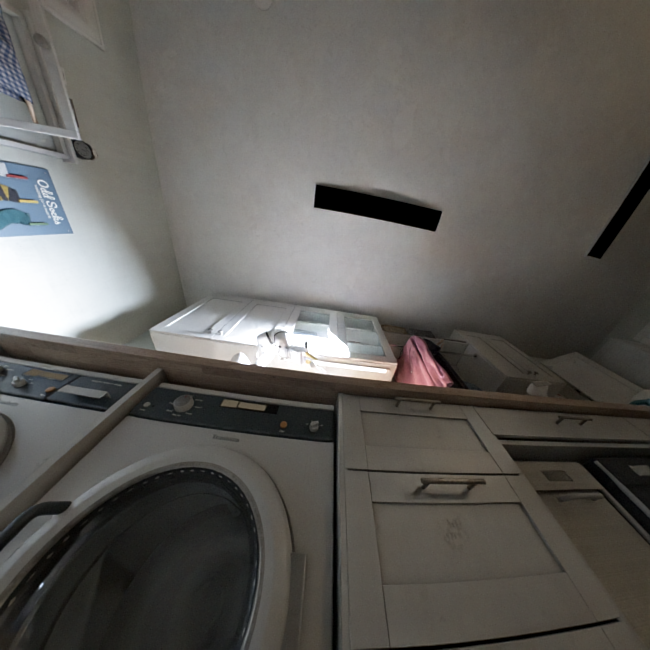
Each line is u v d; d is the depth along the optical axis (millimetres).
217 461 383
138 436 429
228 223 1727
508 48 1135
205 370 592
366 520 347
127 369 596
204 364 584
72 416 432
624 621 252
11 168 743
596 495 446
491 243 1798
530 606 265
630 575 344
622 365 1840
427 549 324
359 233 1776
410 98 1292
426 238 1790
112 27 979
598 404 719
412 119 1354
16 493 278
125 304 1428
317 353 1275
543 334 2334
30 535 259
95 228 1143
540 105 1278
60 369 537
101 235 1185
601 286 1996
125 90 1137
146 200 1457
